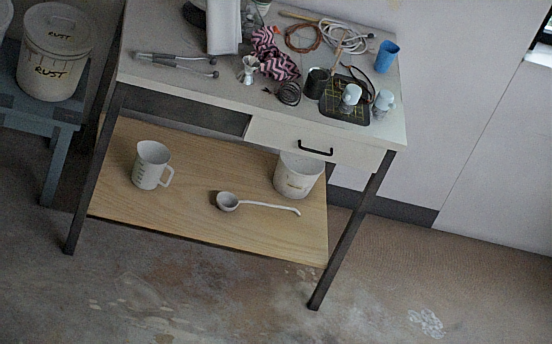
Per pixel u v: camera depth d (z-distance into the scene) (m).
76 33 4.925
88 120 5.397
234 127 4.724
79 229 5.022
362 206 4.943
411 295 5.512
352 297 5.404
